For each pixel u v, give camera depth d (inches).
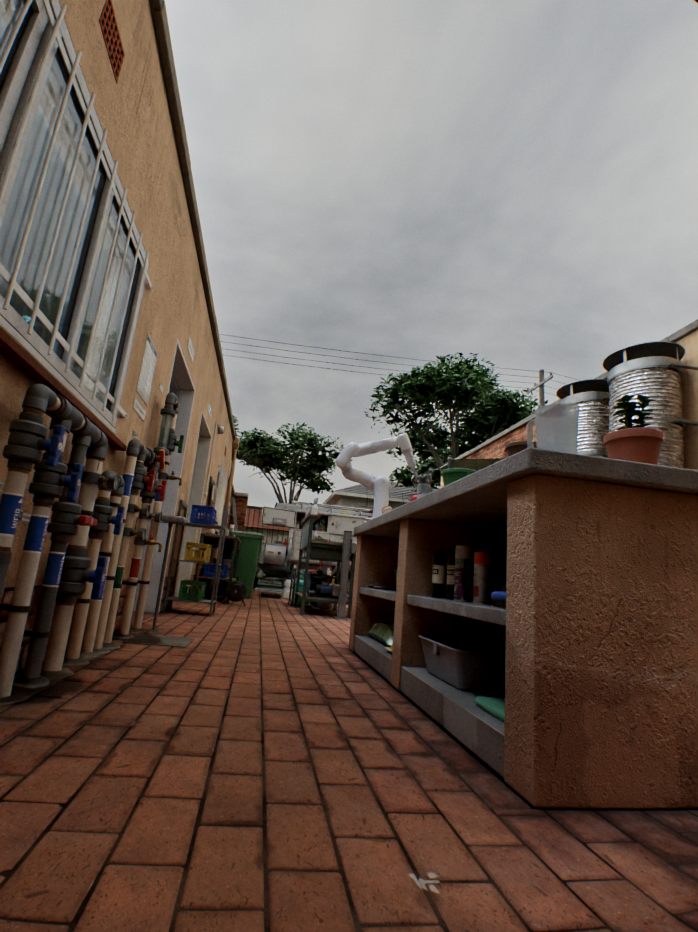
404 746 49.97
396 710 63.97
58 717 48.47
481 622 80.05
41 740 42.13
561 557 42.83
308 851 29.17
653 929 23.84
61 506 62.88
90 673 67.80
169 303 120.21
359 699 68.04
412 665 76.76
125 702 55.84
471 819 35.20
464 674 61.88
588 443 219.67
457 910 24.94
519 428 327.47
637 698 41.15
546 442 292.67
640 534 44.60
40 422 52.29
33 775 35.44
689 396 193.14
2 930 19.86
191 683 68.00
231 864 27.09
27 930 20.25
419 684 67.57
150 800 33.54
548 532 43.15
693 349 193.90
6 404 53.49
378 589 105.82
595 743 39.74
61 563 62.83
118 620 108.92
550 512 43.60
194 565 226.01
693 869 30.12
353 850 29.73
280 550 340.42
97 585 68.50
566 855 31.22
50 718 47.94
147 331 104.36
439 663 67.89
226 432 300.16
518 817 36.12
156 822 30.76
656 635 42.69
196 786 36.39
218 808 33.41
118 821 30.39
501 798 39.24
